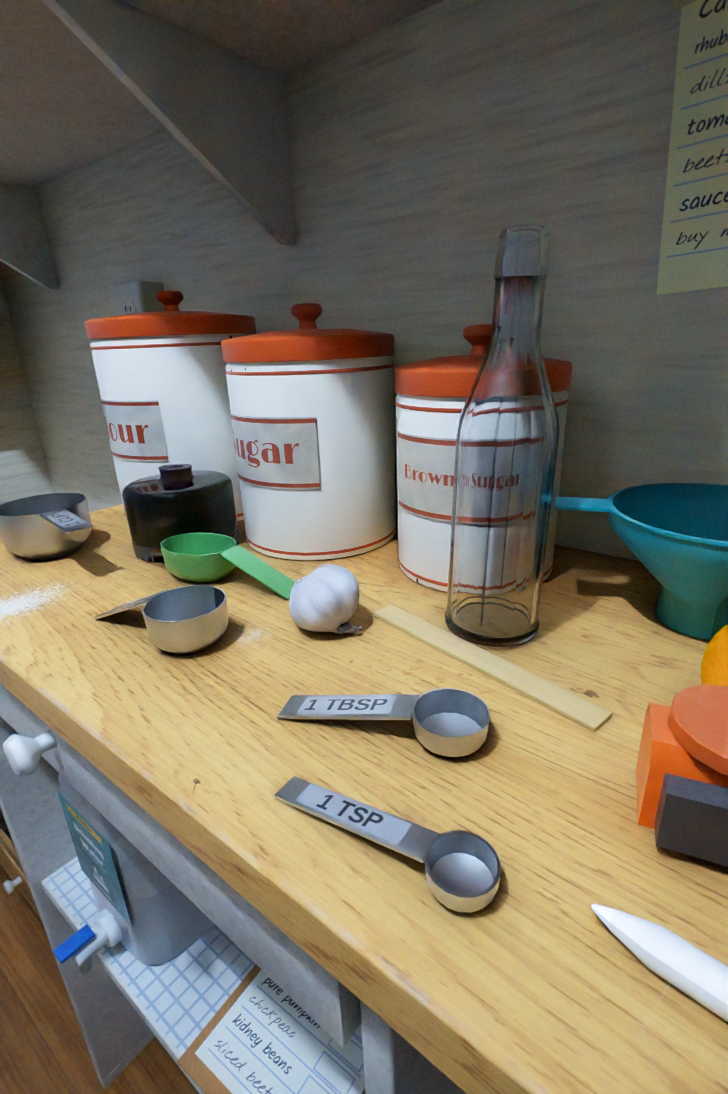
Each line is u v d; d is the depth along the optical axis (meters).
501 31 0.418
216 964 0.596
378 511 0.506
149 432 0.554
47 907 0.712
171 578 0.470
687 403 0.416
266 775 0.251
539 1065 0.148
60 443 1.121
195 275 0.715
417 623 0.374
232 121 0.510
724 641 0.254
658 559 0.324
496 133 0.442
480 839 0.202
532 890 0.195
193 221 0.687
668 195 0.384
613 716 0.281
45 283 0.919
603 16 0.378
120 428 0.566
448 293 0.508
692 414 0.417
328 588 0.349
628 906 0.188
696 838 0.196
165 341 0.525
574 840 0.213
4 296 1.077
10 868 1.138
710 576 0.308
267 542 0.504
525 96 0.422
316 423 0.451
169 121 0.465
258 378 0.447
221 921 0.289
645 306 0.414
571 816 0.224
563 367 0.375
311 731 0.279
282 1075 0.501
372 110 0.500
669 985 0.165
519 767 0.250
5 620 0.407
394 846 0.202
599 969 0.170
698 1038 0.153
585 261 0.430
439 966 0.172
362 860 0.209
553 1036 0.154
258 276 0.648
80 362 0.970
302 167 0.565
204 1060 0.513
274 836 0.220
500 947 0.177
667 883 0.196
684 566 0.312
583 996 0.163
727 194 0.365
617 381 0.442
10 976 1.008
